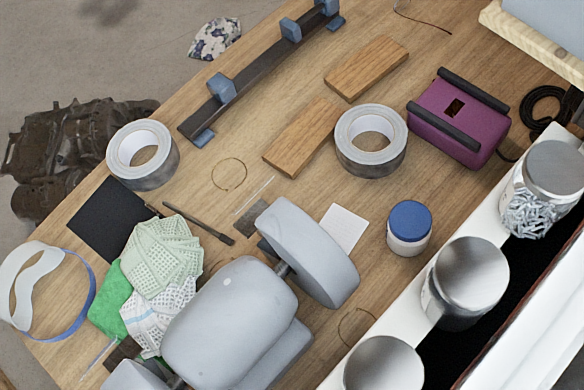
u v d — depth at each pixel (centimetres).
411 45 96.7
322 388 54.0
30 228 185.4
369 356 43.3
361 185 88.7
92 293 83.0
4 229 185.6
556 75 94.8
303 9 99.6
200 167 90.1
